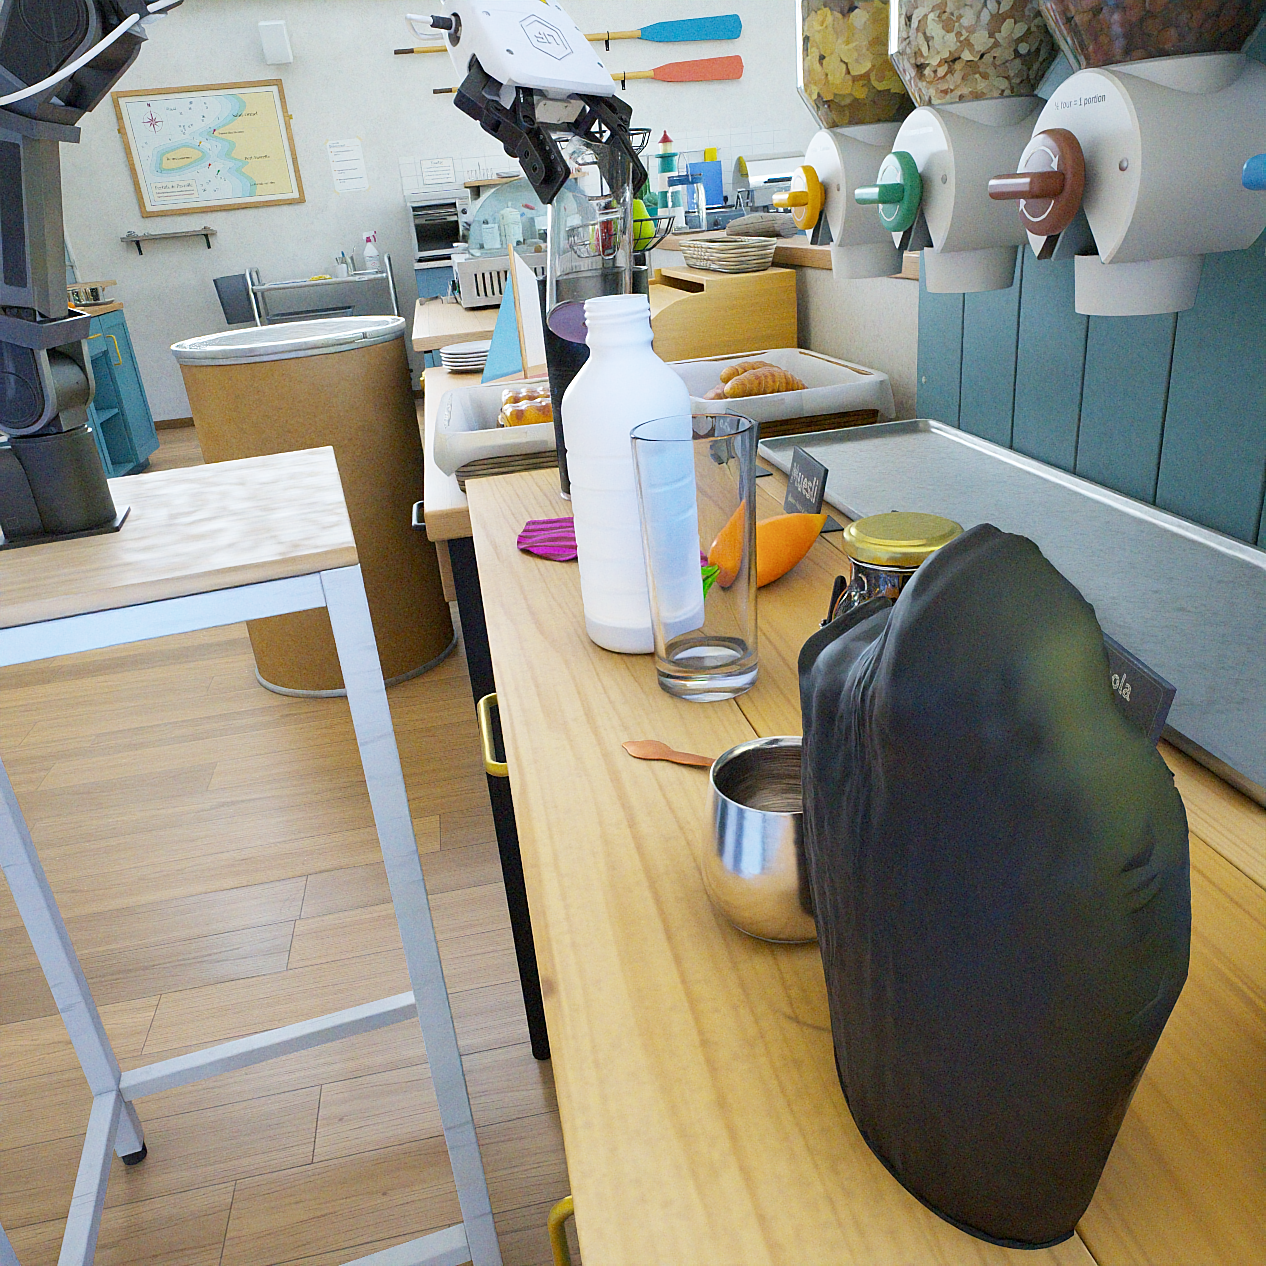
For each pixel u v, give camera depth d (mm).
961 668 214
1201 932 359
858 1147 291
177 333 6628
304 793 2234
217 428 2449
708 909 394
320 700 2669
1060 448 863
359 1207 1279
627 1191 285
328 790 2237
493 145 6554
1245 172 391
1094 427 813
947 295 1014
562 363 899
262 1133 1398
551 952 379
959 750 218
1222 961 345
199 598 758
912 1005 251
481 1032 1534
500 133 684
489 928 1756
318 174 6434
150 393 6733
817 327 1536
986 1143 247
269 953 1747
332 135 6368
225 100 6185
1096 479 821
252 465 1086
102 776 2391
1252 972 339
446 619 2870
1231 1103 294
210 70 6123
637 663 609
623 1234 273
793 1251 265
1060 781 213
